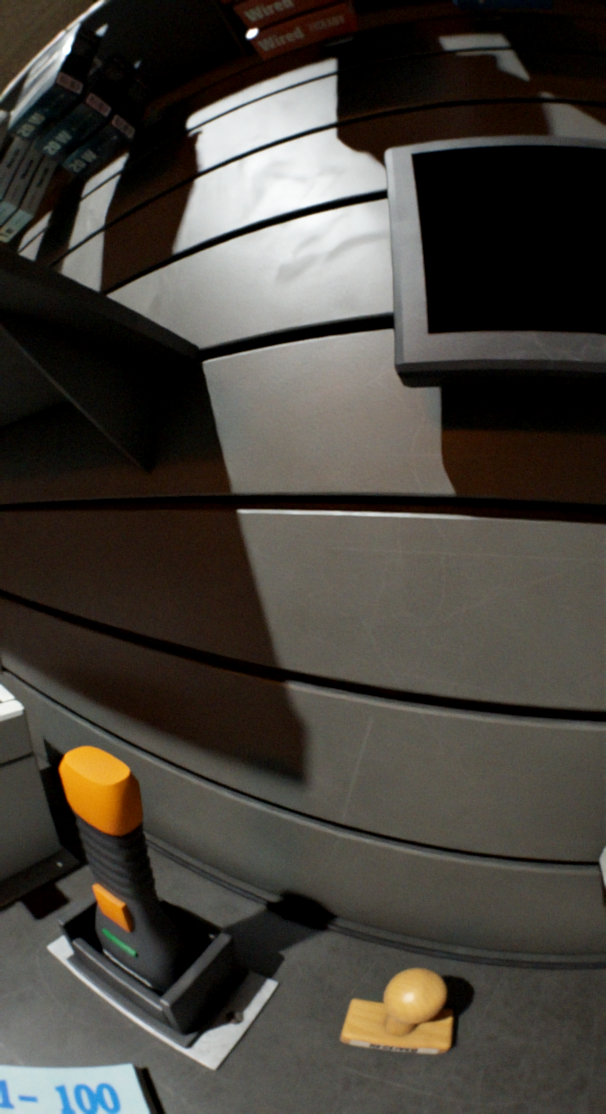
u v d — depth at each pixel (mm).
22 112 153
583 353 115
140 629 270
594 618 153
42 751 362
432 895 184
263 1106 64
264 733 229
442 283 135
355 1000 133
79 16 291
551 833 157
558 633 160
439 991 105
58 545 314
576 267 111
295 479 214
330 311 202
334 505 218
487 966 154
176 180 255
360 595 201
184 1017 107
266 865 235
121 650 281
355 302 195
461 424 177
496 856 177
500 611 172
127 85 197
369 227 188
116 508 294
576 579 157
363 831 212
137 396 241
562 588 160
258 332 221
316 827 217
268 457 221
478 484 175
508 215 120
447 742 183
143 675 272
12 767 215
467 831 177
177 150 257
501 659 172
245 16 104
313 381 208
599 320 111
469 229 128
